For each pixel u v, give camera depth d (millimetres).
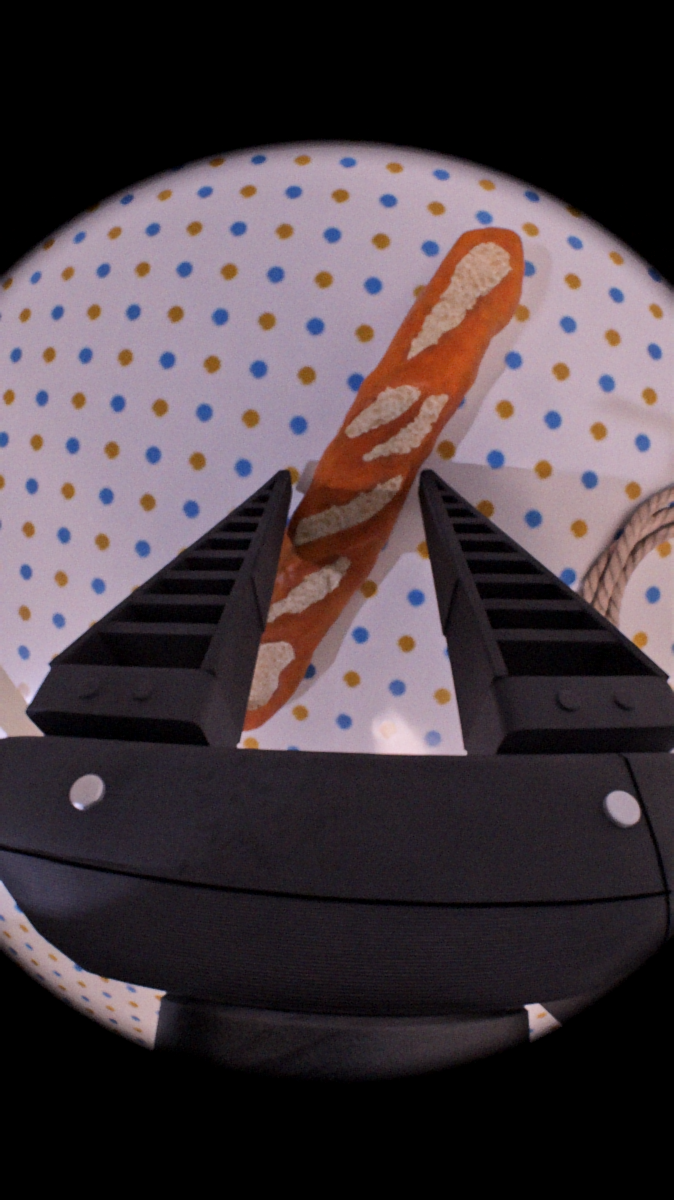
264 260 170
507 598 111
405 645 195
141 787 62
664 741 75
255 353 178
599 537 180
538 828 56
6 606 207
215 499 190
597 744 76
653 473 173
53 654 210
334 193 162
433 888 52
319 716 204
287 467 185
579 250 158
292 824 58
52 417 189
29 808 60
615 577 171
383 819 58
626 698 75
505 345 169
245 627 108
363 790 62
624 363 166
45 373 185
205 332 177
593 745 76
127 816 59
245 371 179
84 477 193
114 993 255
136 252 172
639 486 174
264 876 53
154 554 196
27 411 189
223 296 174
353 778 63
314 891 52
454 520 134
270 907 50
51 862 54
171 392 183
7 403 189
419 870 53
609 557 175
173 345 179
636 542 178
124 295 177
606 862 52
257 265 171
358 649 197
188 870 54
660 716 72
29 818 59
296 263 169
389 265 167
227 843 56
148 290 176
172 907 50
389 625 194
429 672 196
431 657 195
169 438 187
